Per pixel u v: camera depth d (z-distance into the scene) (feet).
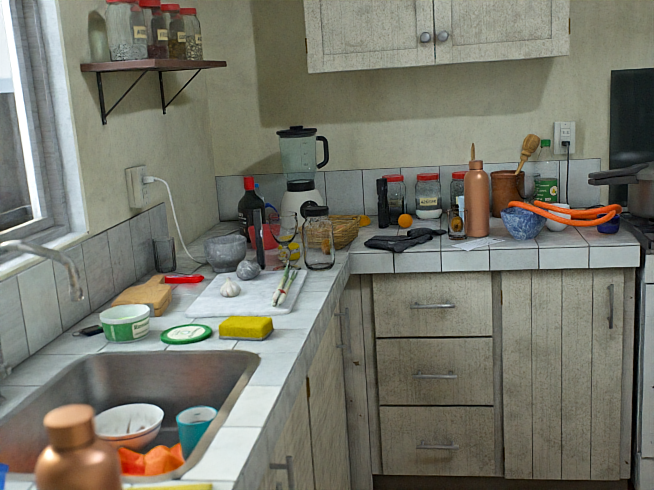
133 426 5.191
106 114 6.664
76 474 2.314
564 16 7.876
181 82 8.744
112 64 6.226
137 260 7.240
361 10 8.189
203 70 9.572
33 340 5.382
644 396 7.756
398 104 9.369
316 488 6.092
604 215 7.927
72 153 6.211
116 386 5.307
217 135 9.800
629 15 8.750
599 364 7.826
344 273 7.445
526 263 7.602
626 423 7.995
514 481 8.441
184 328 5.657
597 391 7.895
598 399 7.913
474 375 8.055
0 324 4.992
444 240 8.064
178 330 5.621
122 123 7.091
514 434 8.140
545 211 7.587
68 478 2.308
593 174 8.176
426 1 8.044
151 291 6.341
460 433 8.230
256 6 9.353
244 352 5.130
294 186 8.861
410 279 7.919
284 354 5.060
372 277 8.043
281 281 6.402
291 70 9.468
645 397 7.757
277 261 7.641
